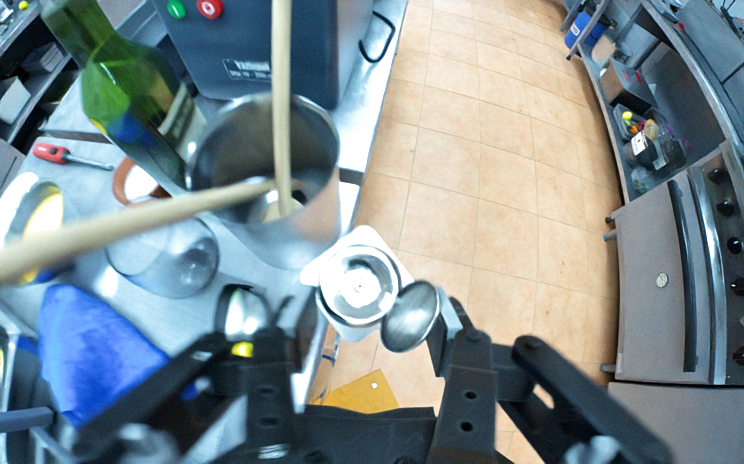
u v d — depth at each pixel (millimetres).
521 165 1350
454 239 1223
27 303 284
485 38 1721
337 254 132
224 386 82
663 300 690
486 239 1221
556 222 1245
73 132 393
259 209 324
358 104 376
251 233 190
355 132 360
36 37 1044
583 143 1416
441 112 1456
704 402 389
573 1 1745
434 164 1345
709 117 845
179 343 273
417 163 1347
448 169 1337
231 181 262
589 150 1400
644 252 838
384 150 1371
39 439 183
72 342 201
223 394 82
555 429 53
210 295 291
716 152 533
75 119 397
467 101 1489
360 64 404
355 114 370
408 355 1072
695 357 465
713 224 512
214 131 206
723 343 390
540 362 65
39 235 59
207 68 302
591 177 1336
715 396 357
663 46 1133
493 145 1388
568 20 1724
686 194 636
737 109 468
